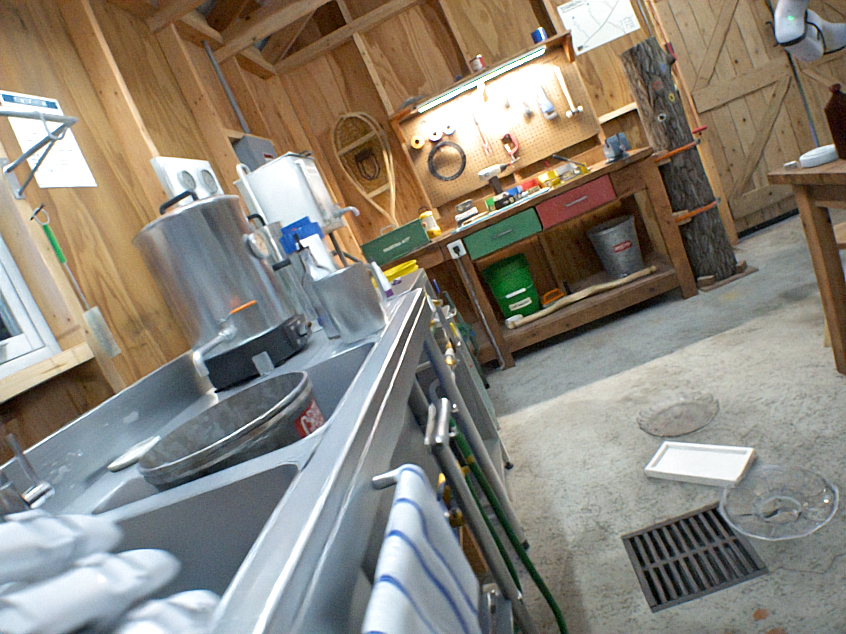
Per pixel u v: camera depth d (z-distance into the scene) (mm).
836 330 1516
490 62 3256
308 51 3281
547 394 2494
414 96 3366
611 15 3088
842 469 1219
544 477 1858
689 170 2666
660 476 1556
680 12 3039
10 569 96
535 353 3092
